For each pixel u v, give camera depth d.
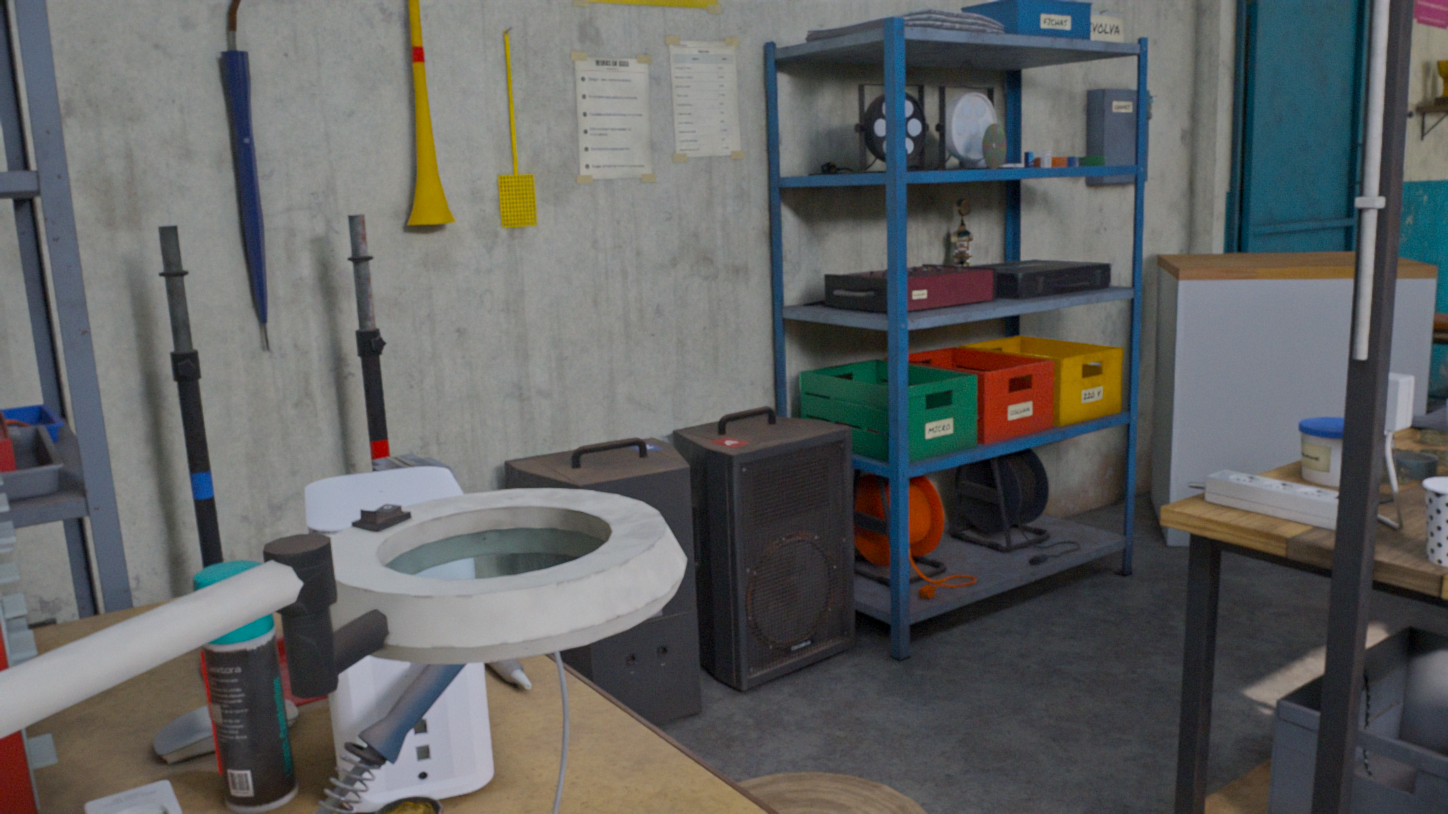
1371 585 1.404
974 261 3.650
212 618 0.324
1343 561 1.403
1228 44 4.134
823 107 3.203
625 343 2.939
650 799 0.811
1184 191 4.266
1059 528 3.615
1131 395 3.383
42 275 1.686
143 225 2.245
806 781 1.340
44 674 0.278
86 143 2.164
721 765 2.466
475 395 2.717
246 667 0.789
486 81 2.619
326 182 2.442
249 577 0.341
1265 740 2.462
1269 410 3.598
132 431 2.288
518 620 0.394
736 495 2.693
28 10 1.137
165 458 2.332
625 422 2.973
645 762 0.864
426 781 0.804
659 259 2.962
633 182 2.884
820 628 2.984
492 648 0.391
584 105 2.771
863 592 3.131
